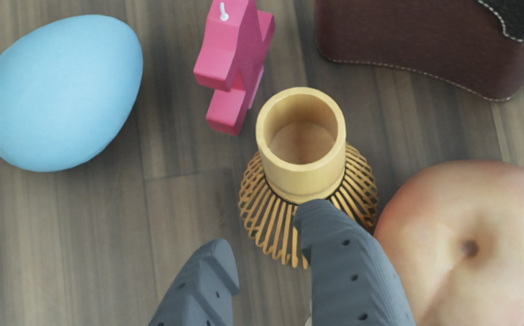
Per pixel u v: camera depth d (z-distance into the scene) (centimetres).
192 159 42.2
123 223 41.6
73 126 37.9
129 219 41.6
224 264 18.3
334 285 15.2
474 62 38.8
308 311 39.9
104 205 41.9
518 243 32.2
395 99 42.3
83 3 44.8
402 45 39.8
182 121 42.7
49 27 39.1
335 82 42.8
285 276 40.4
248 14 35.9
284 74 43.0
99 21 39.5
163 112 42.9
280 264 40.6
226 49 35.5
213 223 41.3
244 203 41.5
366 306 14.4
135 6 44.5
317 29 40.8
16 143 38.0
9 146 38.2
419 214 34.1
